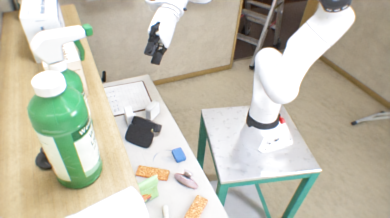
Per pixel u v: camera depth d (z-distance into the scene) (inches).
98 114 25.70
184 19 98.10
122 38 92.93
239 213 60.16
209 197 39.63
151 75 107.53
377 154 91.13
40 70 30.12
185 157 43.55
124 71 101.35
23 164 21.32
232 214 59.90
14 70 29.87
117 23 88.99
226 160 44.38
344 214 74.94
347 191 80.24
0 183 20.04
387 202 78.34
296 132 49.78
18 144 22.68
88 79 29.43
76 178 19.16
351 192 80.07
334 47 124.36
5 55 31.83
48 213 18.62
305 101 109.07
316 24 34.00
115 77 101.38
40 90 14.95
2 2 41.62
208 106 103.79
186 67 112.26
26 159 21.66
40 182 20.28
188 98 106.51
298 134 49.45
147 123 45.70
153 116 49.99
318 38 34.13
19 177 20.48
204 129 54.90
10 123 24.30
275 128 44.74
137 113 51.32
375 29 105.90
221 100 106.72
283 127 45.94
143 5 88.80
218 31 107.55
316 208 75.78
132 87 56.52
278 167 43.94
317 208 75.80
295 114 103.20
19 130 23.77
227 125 50.11
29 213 18.55
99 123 24.88
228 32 109.88
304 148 47.13
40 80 15.28
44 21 28.49
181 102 104.60
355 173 85.06
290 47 36.05
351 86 118.10
